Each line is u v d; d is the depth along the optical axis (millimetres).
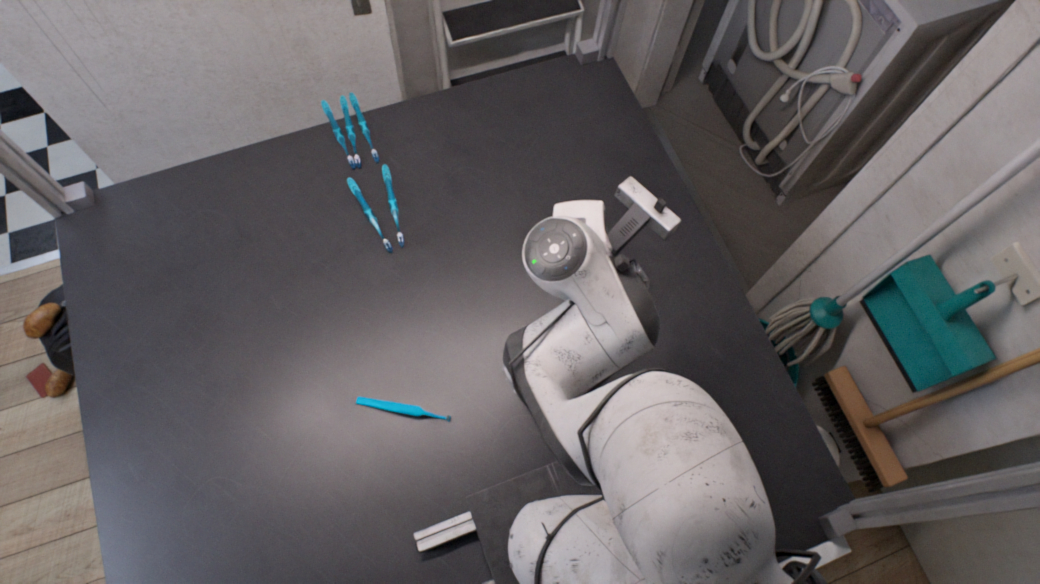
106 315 1202
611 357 707
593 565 637
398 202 1319
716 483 409
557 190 1345
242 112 1664
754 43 2092
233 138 1747
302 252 1268
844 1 1741
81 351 1174
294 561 1056
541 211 1325
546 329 714
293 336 1202
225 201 1304
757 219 2334
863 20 1704
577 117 1418
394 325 1219
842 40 1797
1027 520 1476
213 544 1060
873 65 1723
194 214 1290
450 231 1299
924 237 1217
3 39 1316
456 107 1415
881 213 1427
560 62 1475
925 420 1490
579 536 673
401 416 1155
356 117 1395
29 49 1353
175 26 1382
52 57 1384
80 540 1834
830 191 2393
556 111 1422
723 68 2374
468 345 1210
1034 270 1106
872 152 2246
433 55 1932
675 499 407
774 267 1874
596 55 1462
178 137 1698
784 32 2006
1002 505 765
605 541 652
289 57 1529
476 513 1063
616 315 695
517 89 1441
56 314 1589
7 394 1983
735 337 1238
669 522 402
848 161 2222
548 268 687
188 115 1633
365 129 1367
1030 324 1155
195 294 1226
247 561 1053
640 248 1302
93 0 1282
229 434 1129
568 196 1341
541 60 1972
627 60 2287
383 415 1154
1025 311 1157
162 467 1103
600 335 699
